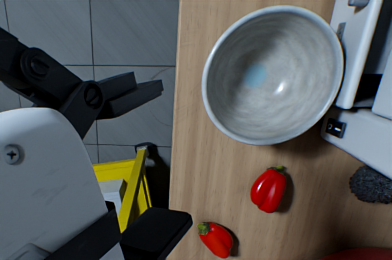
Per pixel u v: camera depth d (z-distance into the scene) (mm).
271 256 428
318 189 381
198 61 336
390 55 239
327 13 305
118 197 917
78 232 89
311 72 290
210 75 284
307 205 391
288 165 372
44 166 80
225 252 401
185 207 411
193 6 315
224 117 305
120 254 105
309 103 291
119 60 1063
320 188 380
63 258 82
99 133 1179
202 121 362
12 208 74
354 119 281
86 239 89
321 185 378
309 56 285
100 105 114
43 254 81
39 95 107
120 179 996
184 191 402
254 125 314
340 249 412
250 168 379
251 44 302
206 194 400
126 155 1205
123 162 998
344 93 265
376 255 338
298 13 248
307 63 291
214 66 287
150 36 1022
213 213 410
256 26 274
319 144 358
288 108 309
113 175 1001
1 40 91
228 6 312
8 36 93
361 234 400
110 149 1202
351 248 410
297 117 296
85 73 1093
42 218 80
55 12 1024
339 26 277
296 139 359
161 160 1197
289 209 396
